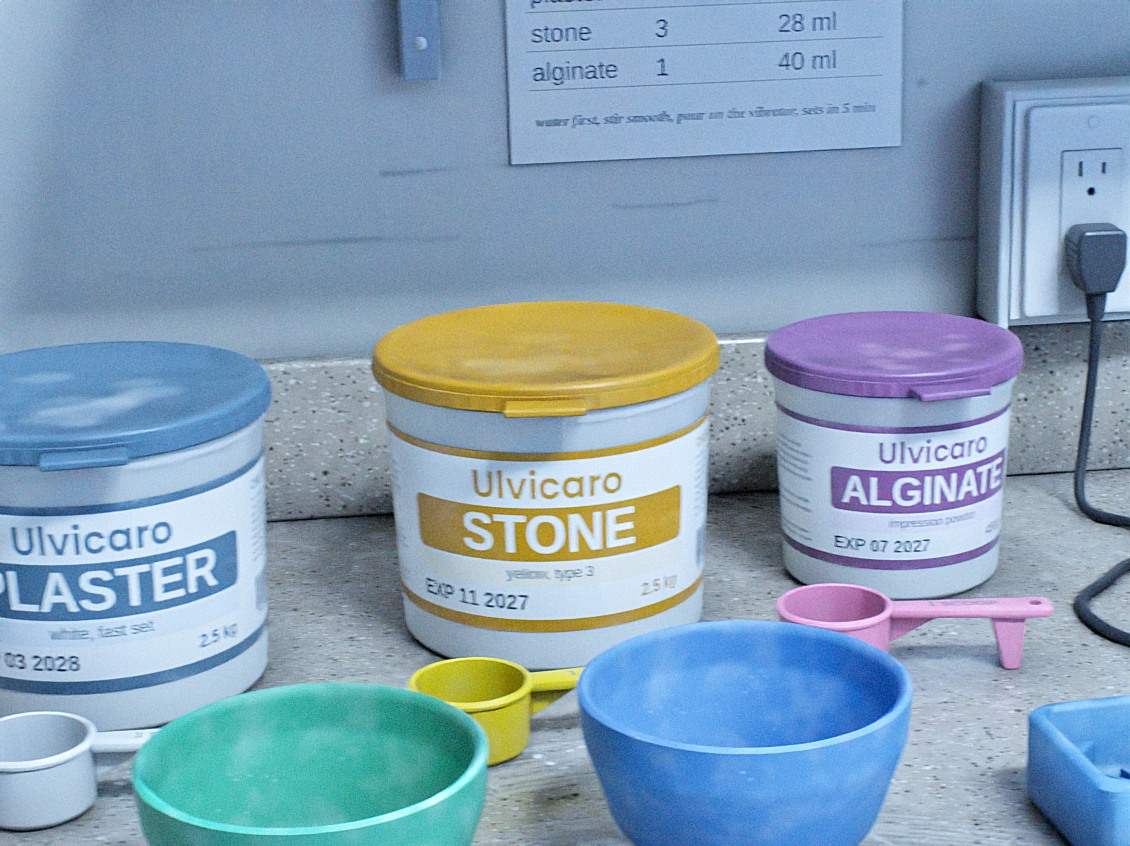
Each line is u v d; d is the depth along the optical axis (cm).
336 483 127.0
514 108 124.0
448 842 77.6
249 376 103.8
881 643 103.4
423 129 124.0
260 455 103.5
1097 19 126.4
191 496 98.7
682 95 124.8
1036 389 129.9
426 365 105.6
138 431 96.1
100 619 98.3
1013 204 124.1
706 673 91.2
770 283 128.6
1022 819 90.2
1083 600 110.9
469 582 105.0
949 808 91.3
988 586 114.7
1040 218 123.9
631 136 125.1
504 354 107.1
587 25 123.1
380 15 122.0
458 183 125.0
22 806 91.0
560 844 89.3
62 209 123.1
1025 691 102.1
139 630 99.0
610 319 113.0
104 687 99.3
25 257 123.6
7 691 100.1
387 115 123.6
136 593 98.4
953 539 112.1
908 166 127.5
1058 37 126.4
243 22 121.4
